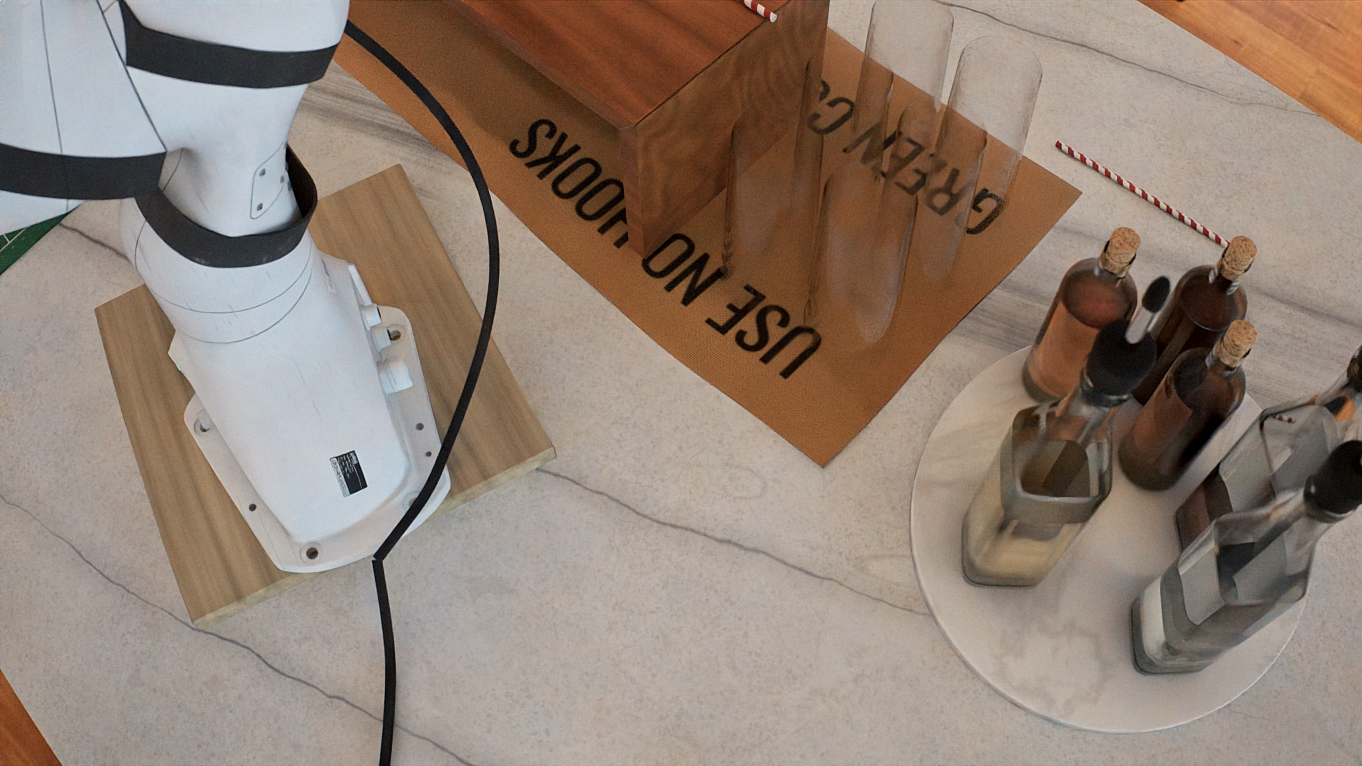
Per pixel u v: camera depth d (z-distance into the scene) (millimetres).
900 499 776
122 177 510
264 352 667
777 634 716
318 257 702
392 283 845
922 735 676
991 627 708
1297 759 655
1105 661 692
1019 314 868
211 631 690
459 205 912
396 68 687
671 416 809
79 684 653
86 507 735
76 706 643
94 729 635
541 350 837
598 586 732
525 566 737
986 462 780
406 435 761
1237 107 1006
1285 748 661
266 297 640
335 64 1001
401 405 775
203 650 681
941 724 680
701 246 896
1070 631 706
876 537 759
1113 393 530
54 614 681
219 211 578
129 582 704
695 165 864
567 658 700
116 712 645
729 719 680
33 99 455
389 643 686
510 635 708
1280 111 1006
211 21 501
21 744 1518
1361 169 968
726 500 773
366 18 1035
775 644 712
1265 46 2592
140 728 641
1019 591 723
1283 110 1007
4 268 851
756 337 848
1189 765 658
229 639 688
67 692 648
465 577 730
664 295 867
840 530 762
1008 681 685
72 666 660
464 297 841
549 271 878
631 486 776
